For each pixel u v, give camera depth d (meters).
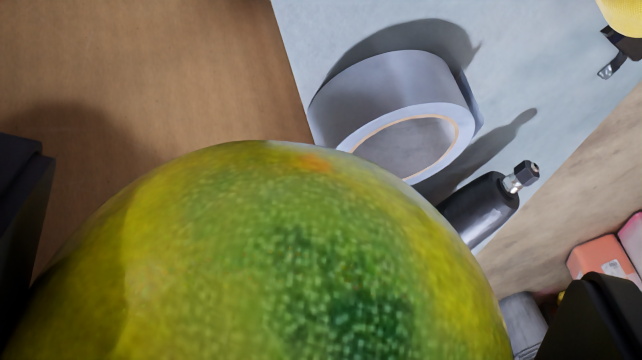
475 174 0.663
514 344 4.036
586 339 0.083
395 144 0.534
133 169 0.258
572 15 0.518
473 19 0.480
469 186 0.613
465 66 0.520
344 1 0.422
